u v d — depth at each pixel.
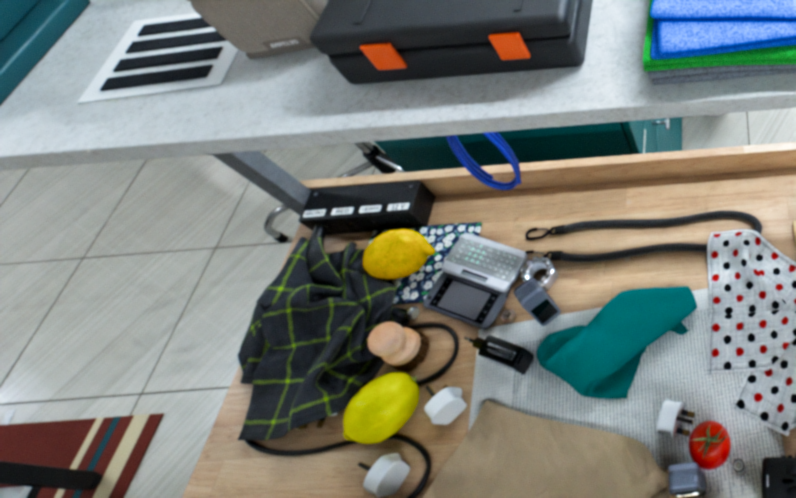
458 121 0.471
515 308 0.907
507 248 0.943
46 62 0.537
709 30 0.457
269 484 0.784
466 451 0.791
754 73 0.474
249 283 1.906
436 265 0.952
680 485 0.672
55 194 2.161
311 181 0.996
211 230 2.032
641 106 0.468
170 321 1.845
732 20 0.462
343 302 0.895
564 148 1.237
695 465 0.686
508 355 0.817
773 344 0.838
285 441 0.814
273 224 2.031
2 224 2.097
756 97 0.467
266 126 0.477
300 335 0.865
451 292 0.917
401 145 1.196
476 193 1.033
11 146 0.480
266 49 0.515
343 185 0.990
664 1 0.473
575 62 0.486
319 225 0.969
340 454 0.800
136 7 0.577
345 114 0.480
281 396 0.838
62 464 1.613
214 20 0.480
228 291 1.894
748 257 0.907
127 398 1.713
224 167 2.188
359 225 0.980
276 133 0.472
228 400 0.850
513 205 1.015
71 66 0.532
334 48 0.458
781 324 0.849
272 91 0.500
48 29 0.546
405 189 0.981
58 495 1.568
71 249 2.019
